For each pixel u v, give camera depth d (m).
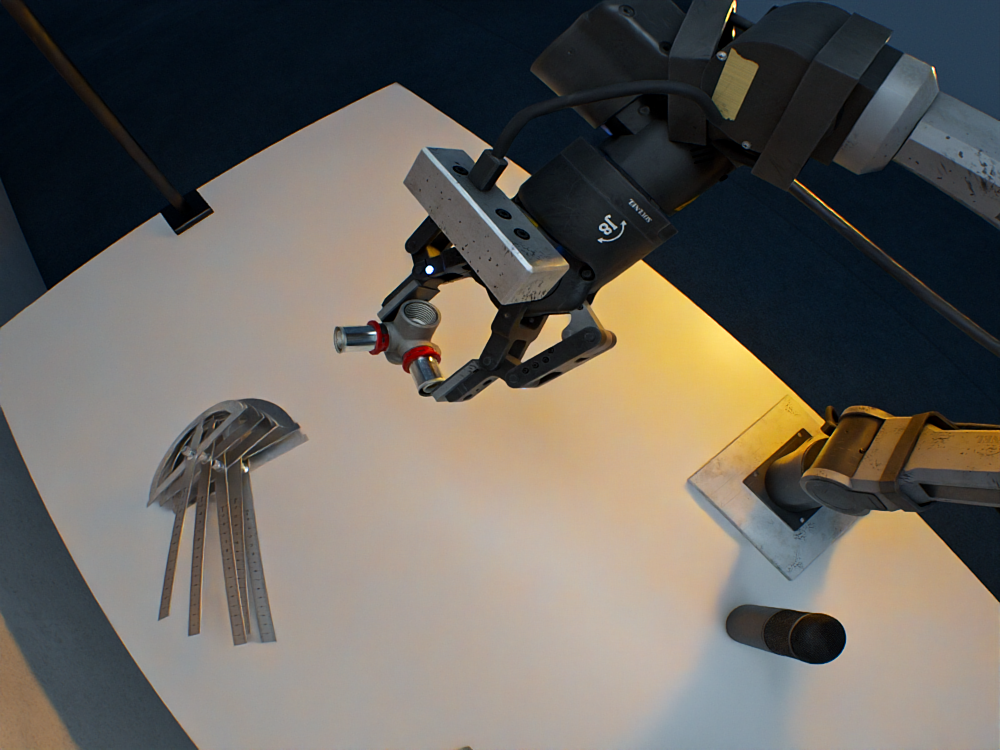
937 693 0.471
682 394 0.586
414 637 0.510
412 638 0.509
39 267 1.551
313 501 0.555
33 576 0.680
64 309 0.643
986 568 1.186
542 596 0.521
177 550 0.430
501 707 0.486
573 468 0.562
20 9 0.342
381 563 0.534
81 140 1.756
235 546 0.514
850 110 0.174
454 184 0.233
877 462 0.379
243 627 0.453
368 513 0.551
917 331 1.409
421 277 0.329
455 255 0.312
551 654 0.503
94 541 0.541
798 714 0.473
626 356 0.601
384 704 0.488
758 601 0.513
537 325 0.324
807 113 0.177
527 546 0.538
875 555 0.523
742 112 0.198
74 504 0.555
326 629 0.512
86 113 1.815
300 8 1.981
